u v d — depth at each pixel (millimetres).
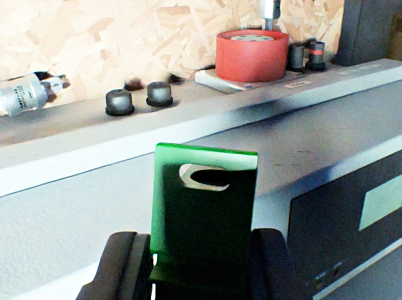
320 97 362
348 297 322
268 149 276
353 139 290
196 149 70
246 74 377
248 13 458
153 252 76
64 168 239
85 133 264
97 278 83
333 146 279
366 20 1907
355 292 326
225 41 376
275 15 444
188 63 434
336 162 258
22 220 202
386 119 326
